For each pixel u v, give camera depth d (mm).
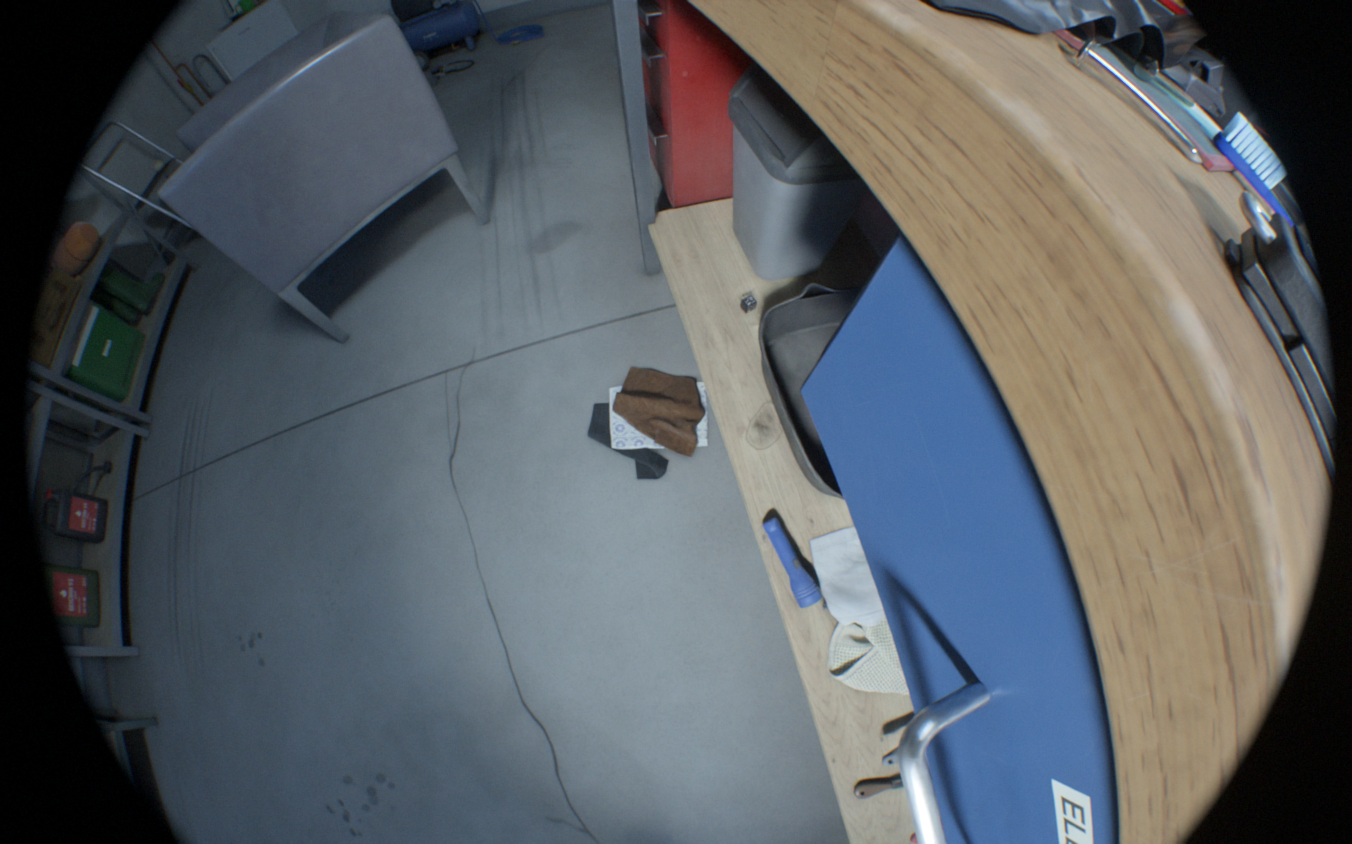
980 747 107
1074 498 58
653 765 715
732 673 784
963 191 65
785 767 707
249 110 472
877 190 91
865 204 933
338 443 971
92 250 688
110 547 709
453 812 656
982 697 103
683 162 905
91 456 828
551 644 807
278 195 646
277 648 766
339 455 959
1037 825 73
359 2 1414
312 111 583
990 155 56
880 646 594
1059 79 53
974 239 68
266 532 878
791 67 102
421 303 1126
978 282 70
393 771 682
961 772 119
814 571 670
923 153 71
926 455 121
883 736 564
